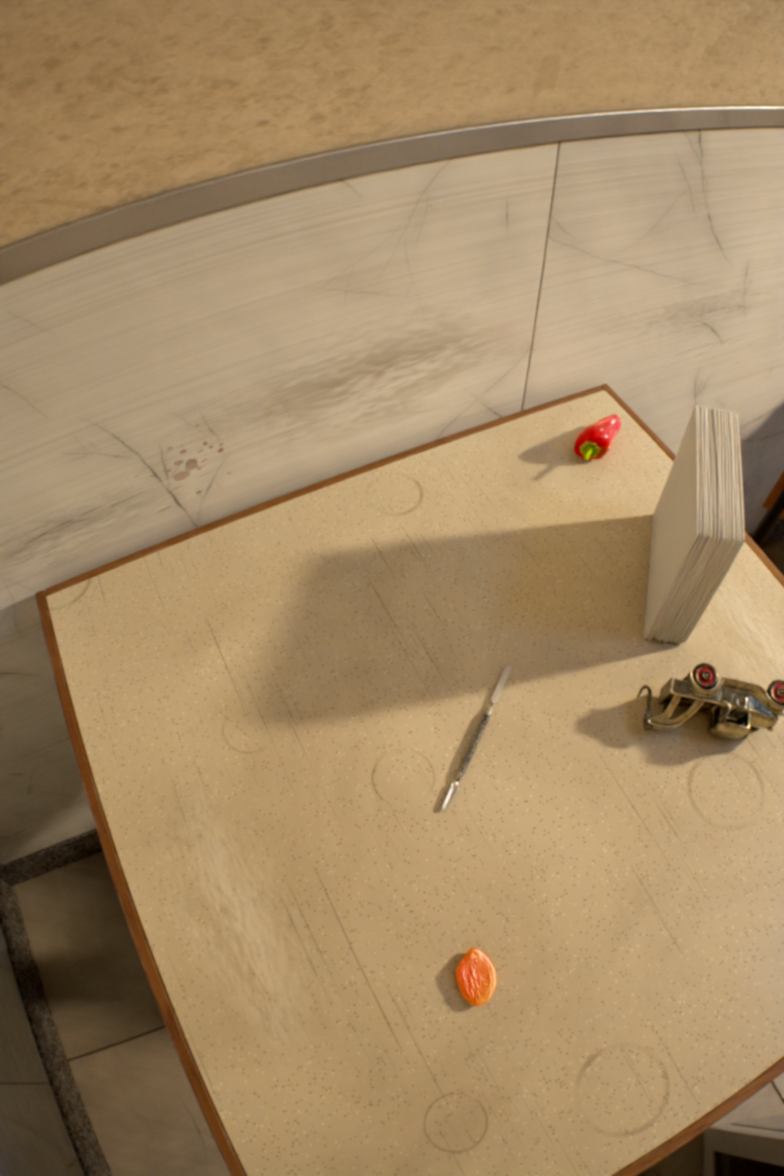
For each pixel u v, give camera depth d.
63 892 1.265
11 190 0.439
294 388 0.711
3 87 0.379
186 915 0.556
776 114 0.654
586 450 0.807
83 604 0.725
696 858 0.571
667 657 0.680
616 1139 0.448
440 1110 0.469
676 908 0.548
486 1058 0.490
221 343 0.631
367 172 0.550
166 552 0.760
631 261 0.768
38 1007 1.093
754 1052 0.475
